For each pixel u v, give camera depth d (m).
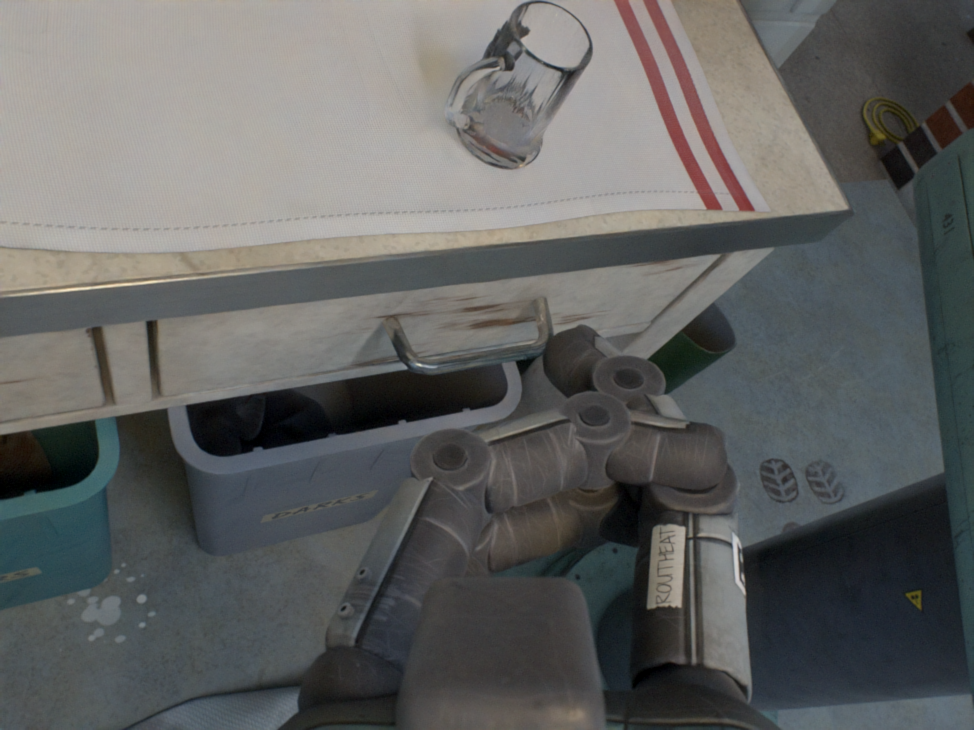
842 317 1.730
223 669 1.057
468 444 0.173
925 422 1.672
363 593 0.146
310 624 1.115
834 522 0.739
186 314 0.355
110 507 1.098
